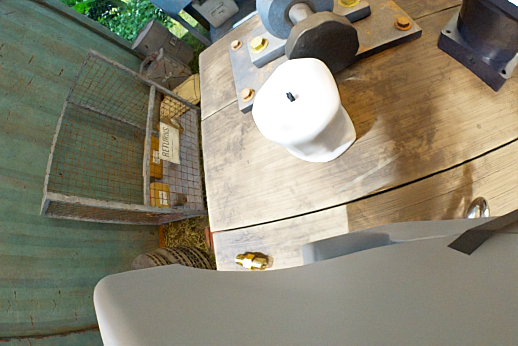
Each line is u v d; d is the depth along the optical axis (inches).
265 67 9.54
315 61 5.23
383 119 6.41
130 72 43.55
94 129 54.26
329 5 6.50
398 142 5.96
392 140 6.10
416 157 5.51
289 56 6.04
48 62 42.03
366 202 6.27
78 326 31.60
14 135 31.99
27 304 23.56
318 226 7.05
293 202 7.81
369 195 6.34
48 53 42.70
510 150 3.31
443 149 4.95
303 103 5.55
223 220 9.54
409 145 5.71
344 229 6.49
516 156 3.13
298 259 7.16
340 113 5.51
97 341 32.51
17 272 24.47
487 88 3.96
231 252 8.90
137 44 66.76
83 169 48.56
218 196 10.03
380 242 2.04
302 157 7.50
